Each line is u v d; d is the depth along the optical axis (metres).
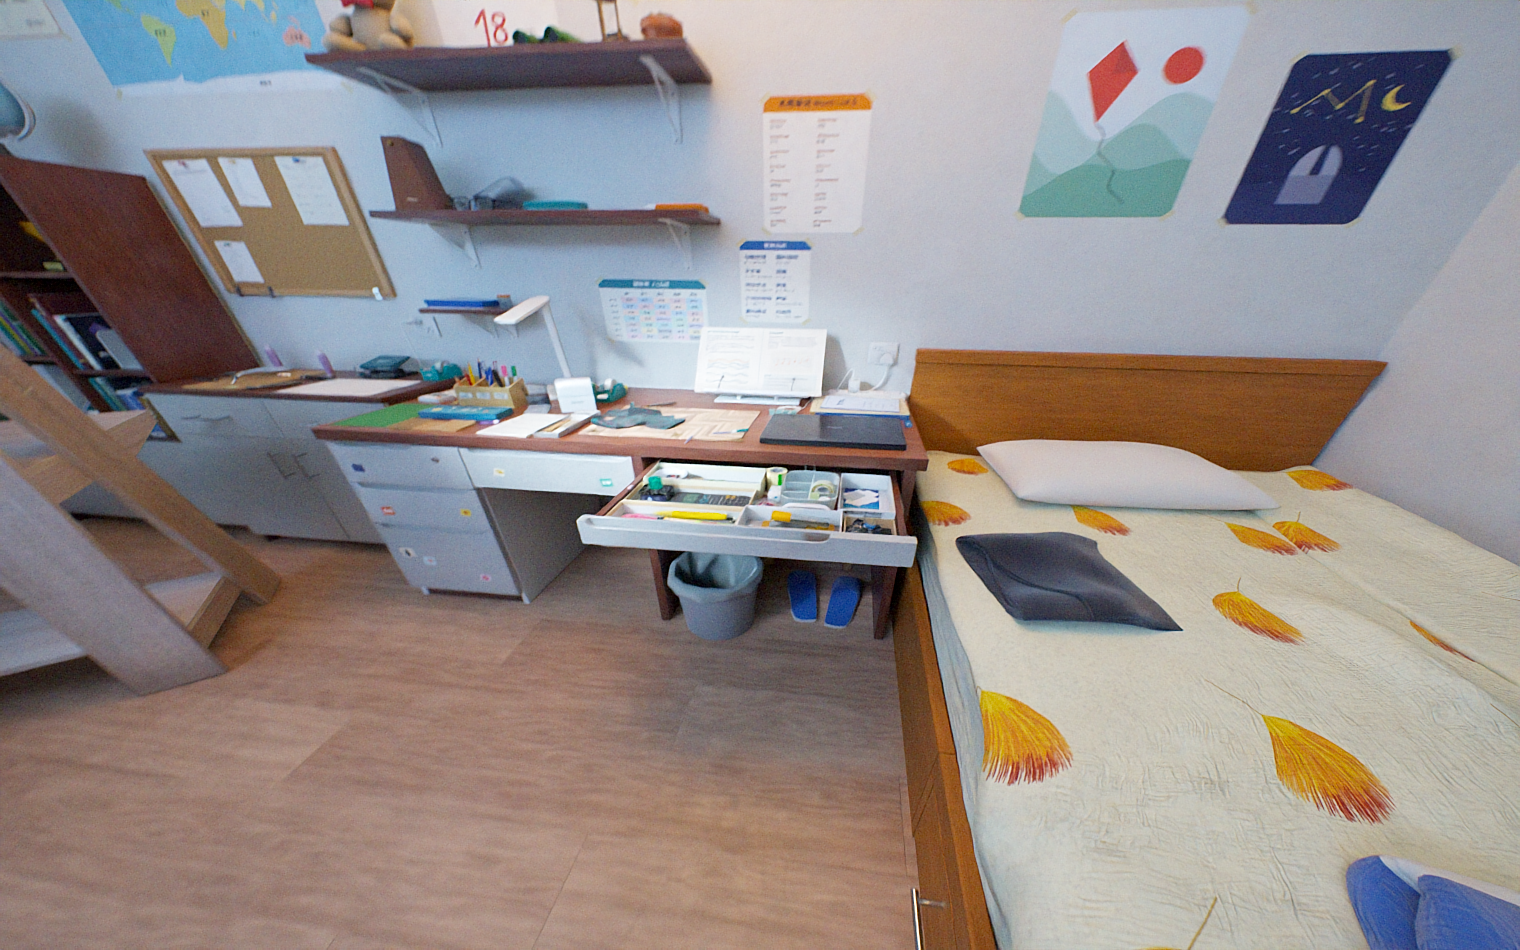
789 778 1.000
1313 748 0.587
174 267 1.536
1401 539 1.025
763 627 1.426
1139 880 0.452
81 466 1.025
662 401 1.473
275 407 1.451
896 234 1.320
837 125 1.201
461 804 0.945
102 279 1.392
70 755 1.031
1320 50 1.032
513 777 0.996
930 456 1.530
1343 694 0.665
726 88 1.187
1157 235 1.250
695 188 1.316
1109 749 0.583
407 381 1.586
